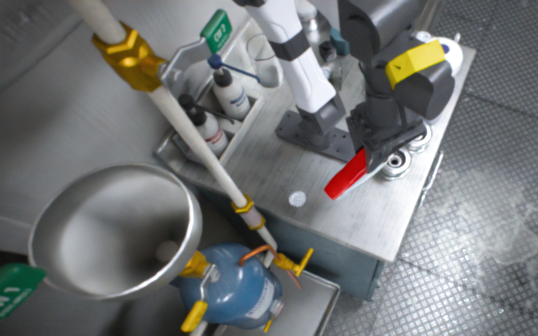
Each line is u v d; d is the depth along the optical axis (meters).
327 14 0.457
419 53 0.433
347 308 1.597
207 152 0.443
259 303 0.676
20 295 0.248
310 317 1.145
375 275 1.072
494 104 1.996
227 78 0.761
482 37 2.160
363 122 0.570
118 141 0.659
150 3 0.623
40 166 0.559
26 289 0.249
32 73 0.513
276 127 0.872
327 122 0.728
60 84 0.542
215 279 0.597
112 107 0.623
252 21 0.875
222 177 0.499
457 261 1.683
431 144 0.865
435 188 1.812
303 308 1.155
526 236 1.734
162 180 0.412
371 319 1.584
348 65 0.942
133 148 0.696
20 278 0.243
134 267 0.421
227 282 0.605
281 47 0.619
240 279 0.612
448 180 1.829
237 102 0.808
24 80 0.509
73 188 0.382
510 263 1.686
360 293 1.392
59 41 0.522
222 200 0.925
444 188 1.813
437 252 1.696
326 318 1.102
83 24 0.543
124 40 0.287
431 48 0.435
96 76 0.581
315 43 0.964
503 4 2.253
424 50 0.434
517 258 1.695
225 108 0.824
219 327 1.096
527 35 2.171
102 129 0.622
